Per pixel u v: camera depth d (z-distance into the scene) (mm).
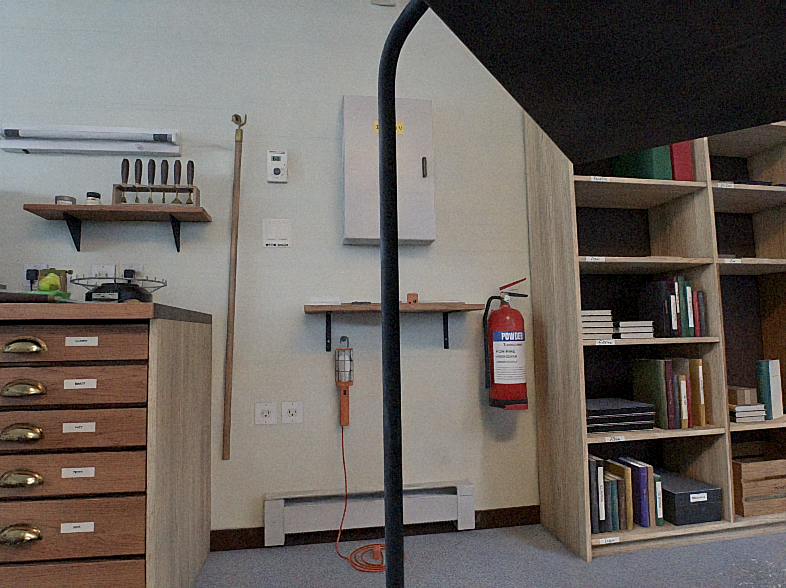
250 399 1757
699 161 1792
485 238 1963
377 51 1961
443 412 1869
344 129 1792
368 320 1854
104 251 1720
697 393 1733
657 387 1720
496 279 1955
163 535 1166
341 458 1791
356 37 1951
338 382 1739
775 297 2063
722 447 1690
